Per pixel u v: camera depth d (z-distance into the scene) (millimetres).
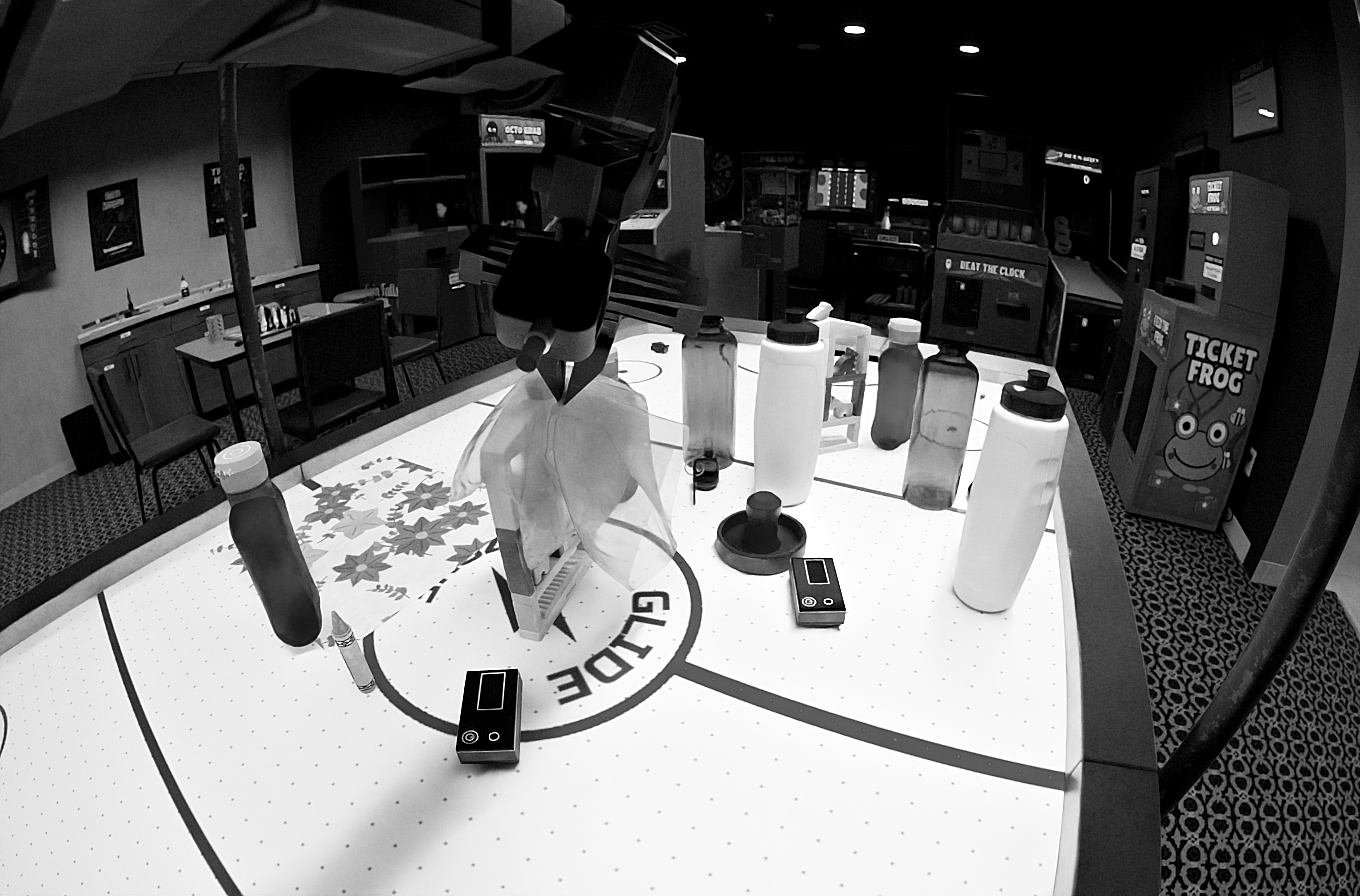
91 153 2041
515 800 323
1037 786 297
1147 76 2728
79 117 1838
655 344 1299
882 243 2848
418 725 375
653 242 3035
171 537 552
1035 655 416
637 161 260
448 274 4346
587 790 334
